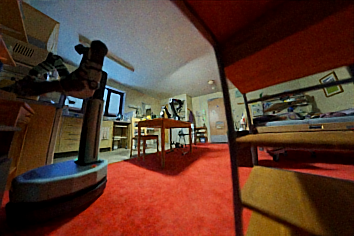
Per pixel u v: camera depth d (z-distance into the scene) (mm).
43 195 393
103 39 1583
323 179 339
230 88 3869
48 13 1091
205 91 4188
